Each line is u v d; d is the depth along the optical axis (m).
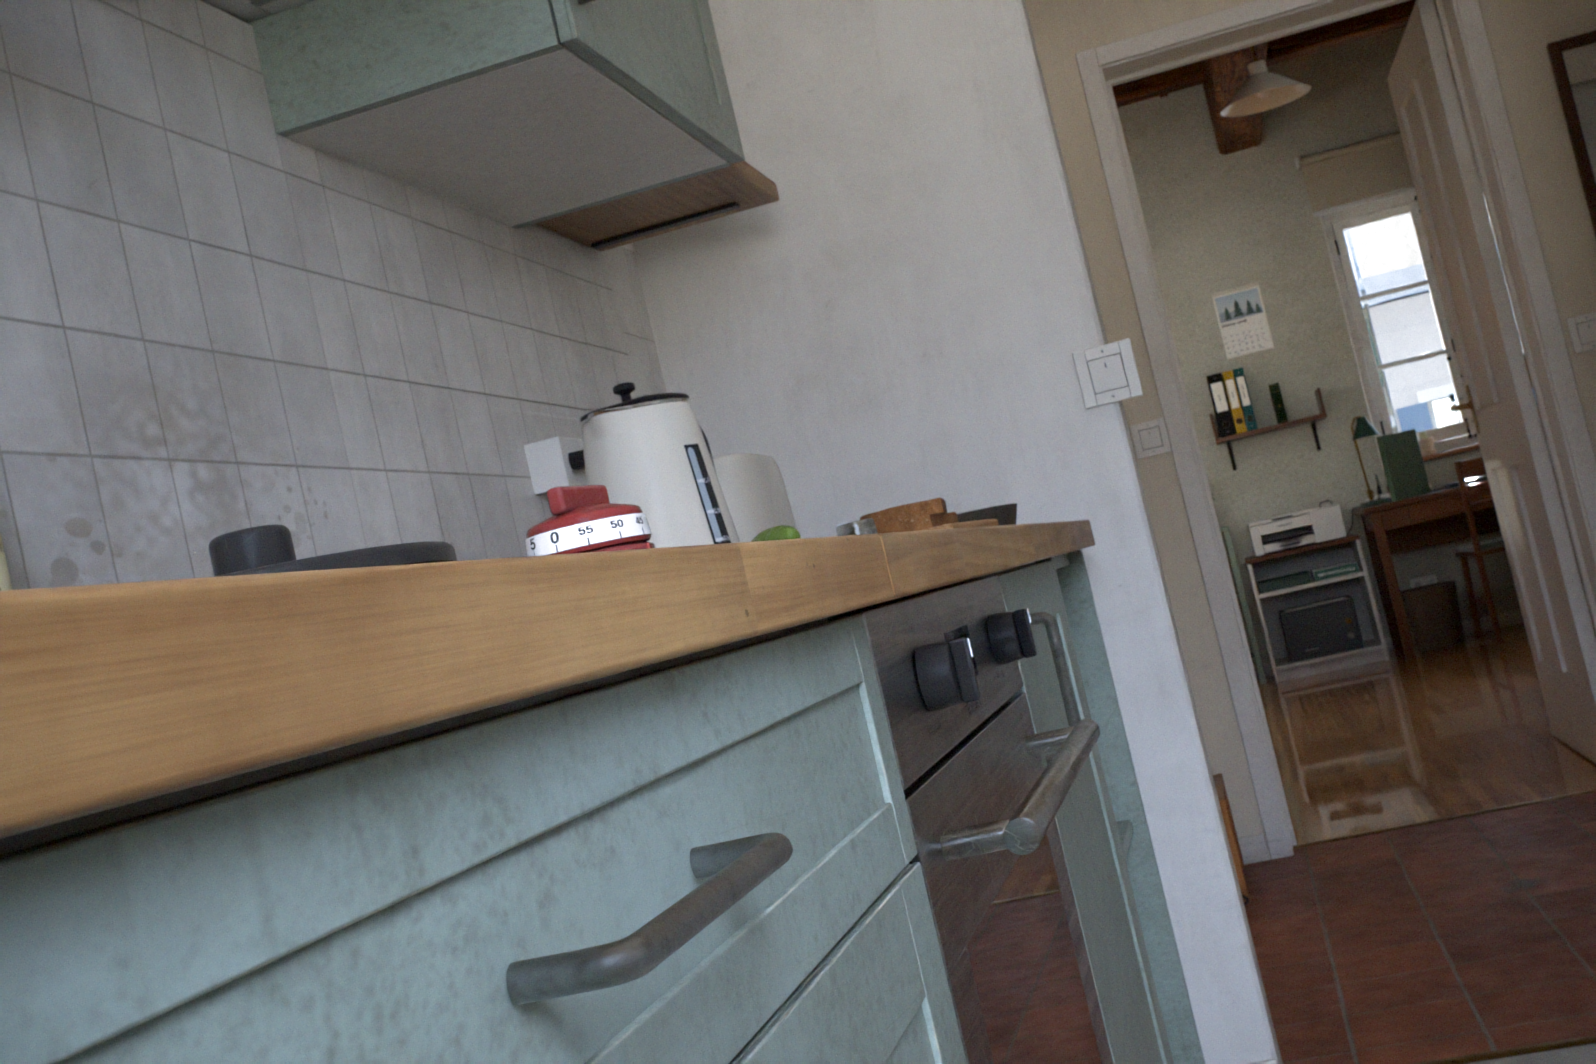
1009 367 2.689
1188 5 4.433
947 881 1.028
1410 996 2.989
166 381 1.436
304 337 1.680
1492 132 4.256
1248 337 9.025
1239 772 4.412
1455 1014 2.836
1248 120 8.361
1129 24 4.467
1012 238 2.687
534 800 0.496
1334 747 6.028
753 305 2.782
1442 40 4.487
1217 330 9.066
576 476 2.172
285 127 1.720
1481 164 4.396
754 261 2.781
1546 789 4.474
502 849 0.469
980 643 1.367
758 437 2.781
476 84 1.715
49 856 0.300
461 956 0.442
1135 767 2.648
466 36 1.676
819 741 0.835
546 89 1.777
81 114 1.409
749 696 0.726
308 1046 0.368
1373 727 6.292
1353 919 3.604
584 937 0.517
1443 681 7.138
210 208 1.568
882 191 2.733
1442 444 9.025
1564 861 3.680
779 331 2.772
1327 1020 2.962
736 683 0.712
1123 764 2.457
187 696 0.315
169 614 0.315
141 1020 0.313
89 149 1.408
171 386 1.442
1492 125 4.256
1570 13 4.227
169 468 1.411
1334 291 8.932
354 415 1.741
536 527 0.940
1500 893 3.539
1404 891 3.742
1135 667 2.647
